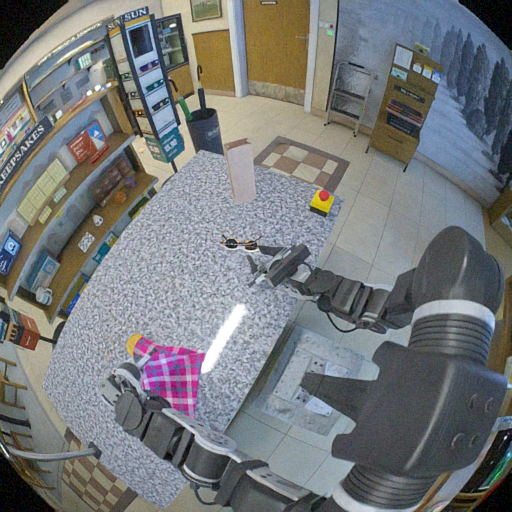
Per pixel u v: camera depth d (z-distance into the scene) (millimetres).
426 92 1272
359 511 73
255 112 2415
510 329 527
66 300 1075
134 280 709
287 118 2328
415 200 1749
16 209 585
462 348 120
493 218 1583
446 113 1341
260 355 601
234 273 713
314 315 1341
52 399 474
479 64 479
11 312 685
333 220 795
